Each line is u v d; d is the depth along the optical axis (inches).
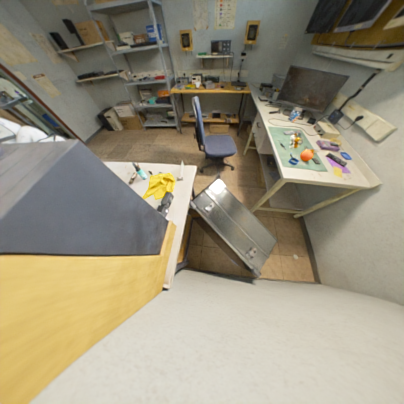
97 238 6.80
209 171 69.05
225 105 87.32
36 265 3.66
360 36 27.03
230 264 43.24
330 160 29.35
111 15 50.06
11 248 3.29
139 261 10.81
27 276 3.41
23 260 3.32
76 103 79.60
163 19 50.13
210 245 47.23
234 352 7.33
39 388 3.82
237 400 4.45
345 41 30.39
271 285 30.83
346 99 30.73
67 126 76.40
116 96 88.45
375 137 23.92
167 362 5.97
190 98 85.90
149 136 92.88
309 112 45.86
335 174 26.59
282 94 40.31
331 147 30.49
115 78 76.83
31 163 4.49
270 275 40.54
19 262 3.23
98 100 91.87
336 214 34.31
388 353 7.84
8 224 3.21
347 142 31.00
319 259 38.35
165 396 4.30
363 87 26.59
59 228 4.76
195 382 5.05
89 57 65.70
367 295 23.10
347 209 30.99
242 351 7.47
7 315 3.02
